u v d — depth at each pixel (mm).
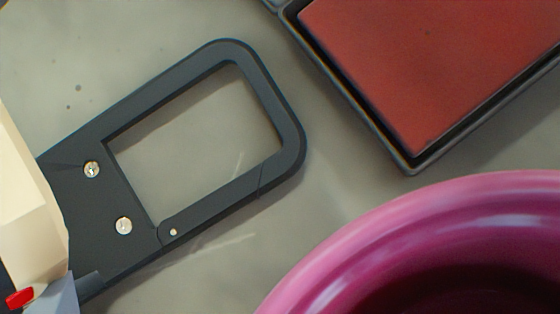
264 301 165
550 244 183
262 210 287
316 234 282
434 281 243
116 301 307
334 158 278
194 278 297
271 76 282
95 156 296
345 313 209
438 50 251
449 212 158
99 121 295
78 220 300
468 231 181
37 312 181
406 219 154
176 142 295
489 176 148
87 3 301
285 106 275
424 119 255
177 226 289
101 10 299
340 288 191
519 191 147
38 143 311
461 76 250
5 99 314
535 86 255
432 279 238
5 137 179
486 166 262
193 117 292
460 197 150
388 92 257
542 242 183
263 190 280
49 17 306
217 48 279
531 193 146
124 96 299
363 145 275
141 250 294
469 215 178
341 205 279
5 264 182
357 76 260
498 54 245
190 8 289
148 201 300
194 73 283
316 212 282
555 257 195
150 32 294
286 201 285
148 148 298
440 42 251
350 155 276
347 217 278
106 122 294
